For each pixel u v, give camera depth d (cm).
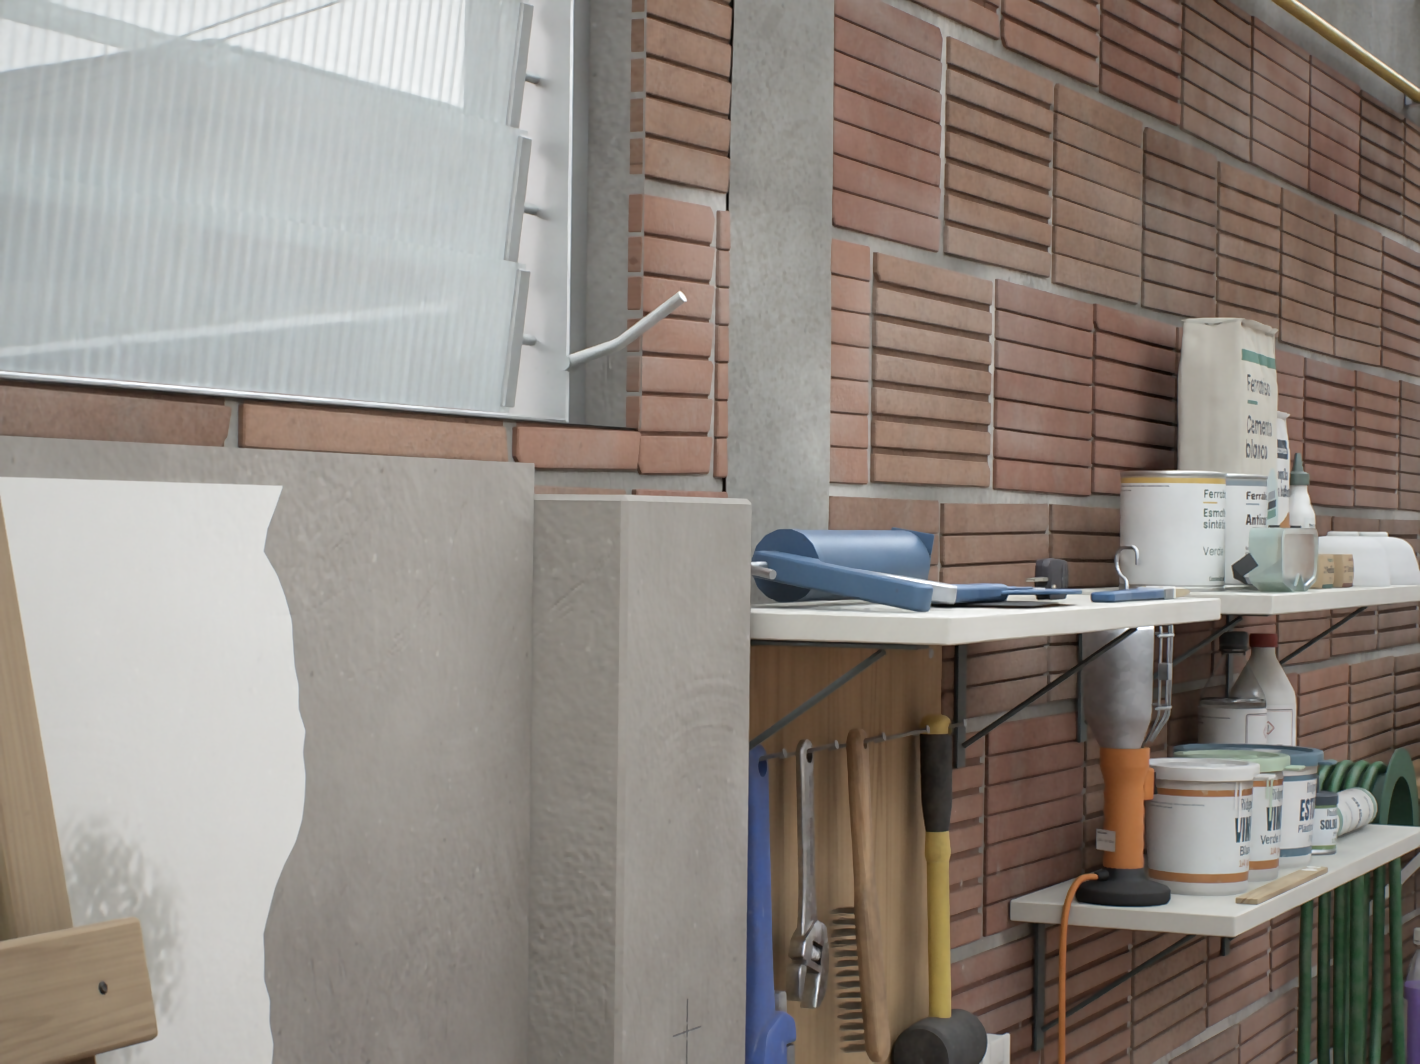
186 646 150.3
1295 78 377.6
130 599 145.8
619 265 203.7
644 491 203.7
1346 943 398.9
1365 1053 396.5
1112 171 304.5
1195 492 285.8
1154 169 318.8
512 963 183.1
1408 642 449.7
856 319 239.6
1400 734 444.7
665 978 188.2
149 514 147.2
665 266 206.3
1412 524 451.3
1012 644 276.7
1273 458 323.4
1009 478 275.3
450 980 175.9
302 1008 161.0
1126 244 309.6
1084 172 295.6
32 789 124.6
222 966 153.6
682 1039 190.7
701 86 211.6
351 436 168.3
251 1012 156.1
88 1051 120.8
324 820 162.8
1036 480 282.7
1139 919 270.6
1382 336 429.7
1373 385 423.8
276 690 158.0
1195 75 333.4
